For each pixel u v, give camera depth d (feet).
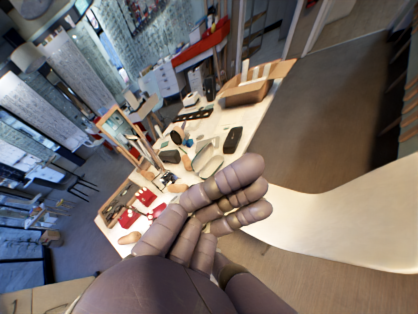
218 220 0.250
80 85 10.180
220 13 5.773
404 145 2.027
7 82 8.268
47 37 8.046
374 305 1.895
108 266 4.679
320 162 3.224
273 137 4.272
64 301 3.169
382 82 3.547
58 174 12.602
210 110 2.220
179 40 7.338
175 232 0.182
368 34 4.680
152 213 1.483
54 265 6.334
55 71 9.132
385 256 0.677
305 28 5.123
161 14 6.726
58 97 10.008
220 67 7.463
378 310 1.861
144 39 8.162
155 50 8.407
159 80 9.108
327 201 1.429
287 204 1.832
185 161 1.608
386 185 0.948
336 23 5.947
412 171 0.843
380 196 0.950
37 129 10.470
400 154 2.025
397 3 4.826
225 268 0.202
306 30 5.150
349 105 3.641
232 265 0.205
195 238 0.226
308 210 1.602
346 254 0.844
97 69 10.226
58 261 6.354
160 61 8.249
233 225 0.223
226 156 1.572
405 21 3.730
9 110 9.090
